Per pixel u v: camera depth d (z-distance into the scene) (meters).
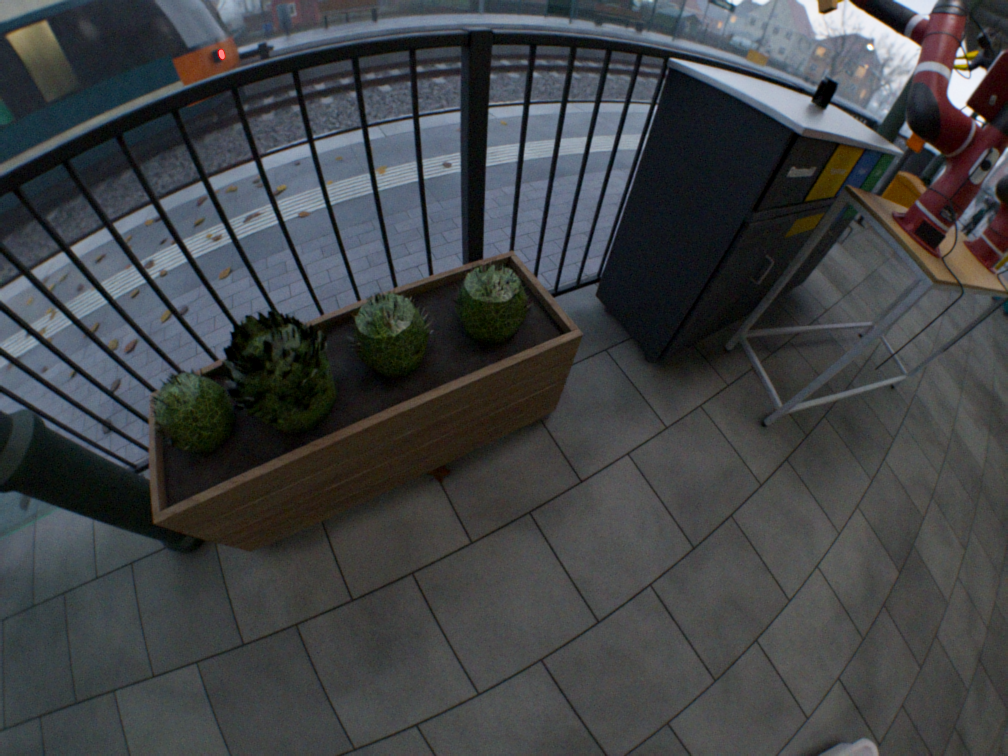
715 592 0.994
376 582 0.925
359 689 0.752
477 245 1.009
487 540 1.035
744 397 1.423
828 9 0.626
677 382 1.423
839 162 0.815
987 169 0.472
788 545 1.088
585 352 1.451
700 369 1.474
